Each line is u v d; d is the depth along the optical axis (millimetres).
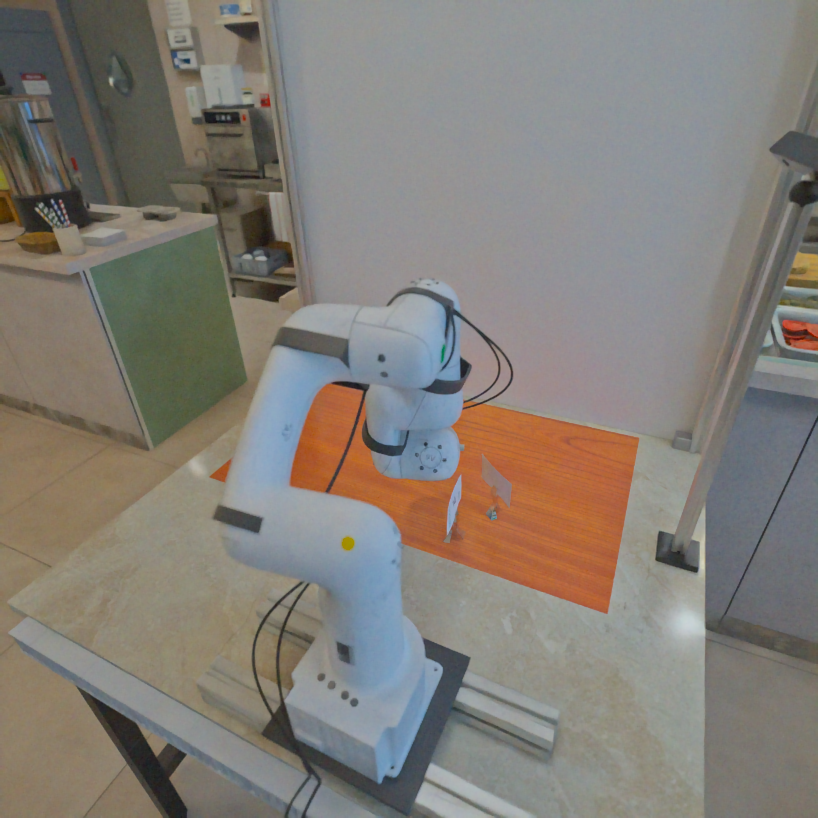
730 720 1375
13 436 2573
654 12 755
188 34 3802
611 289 973
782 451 1227
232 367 2838
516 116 898
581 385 1096
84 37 4382
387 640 502
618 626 719
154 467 2337
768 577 1409
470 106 922
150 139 4626
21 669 1550
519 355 1123
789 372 1106
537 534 864
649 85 799
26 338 2365
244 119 3386
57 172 2203
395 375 513
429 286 568
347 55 968
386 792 521
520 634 713
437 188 1020
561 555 825
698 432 1007
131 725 1000
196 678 673
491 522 889
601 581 782
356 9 923
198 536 882
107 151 4822
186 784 1285
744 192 815
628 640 701
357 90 992
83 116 4676
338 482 987
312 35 978
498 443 1076
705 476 732
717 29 736
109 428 2476
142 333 2274
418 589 779
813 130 723
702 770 570
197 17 3785
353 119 1023
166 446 2468
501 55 863
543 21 817
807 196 526
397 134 1001
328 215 1154
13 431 2610
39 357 2401
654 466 1002
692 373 986
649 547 835
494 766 579
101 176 4948
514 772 574
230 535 465
